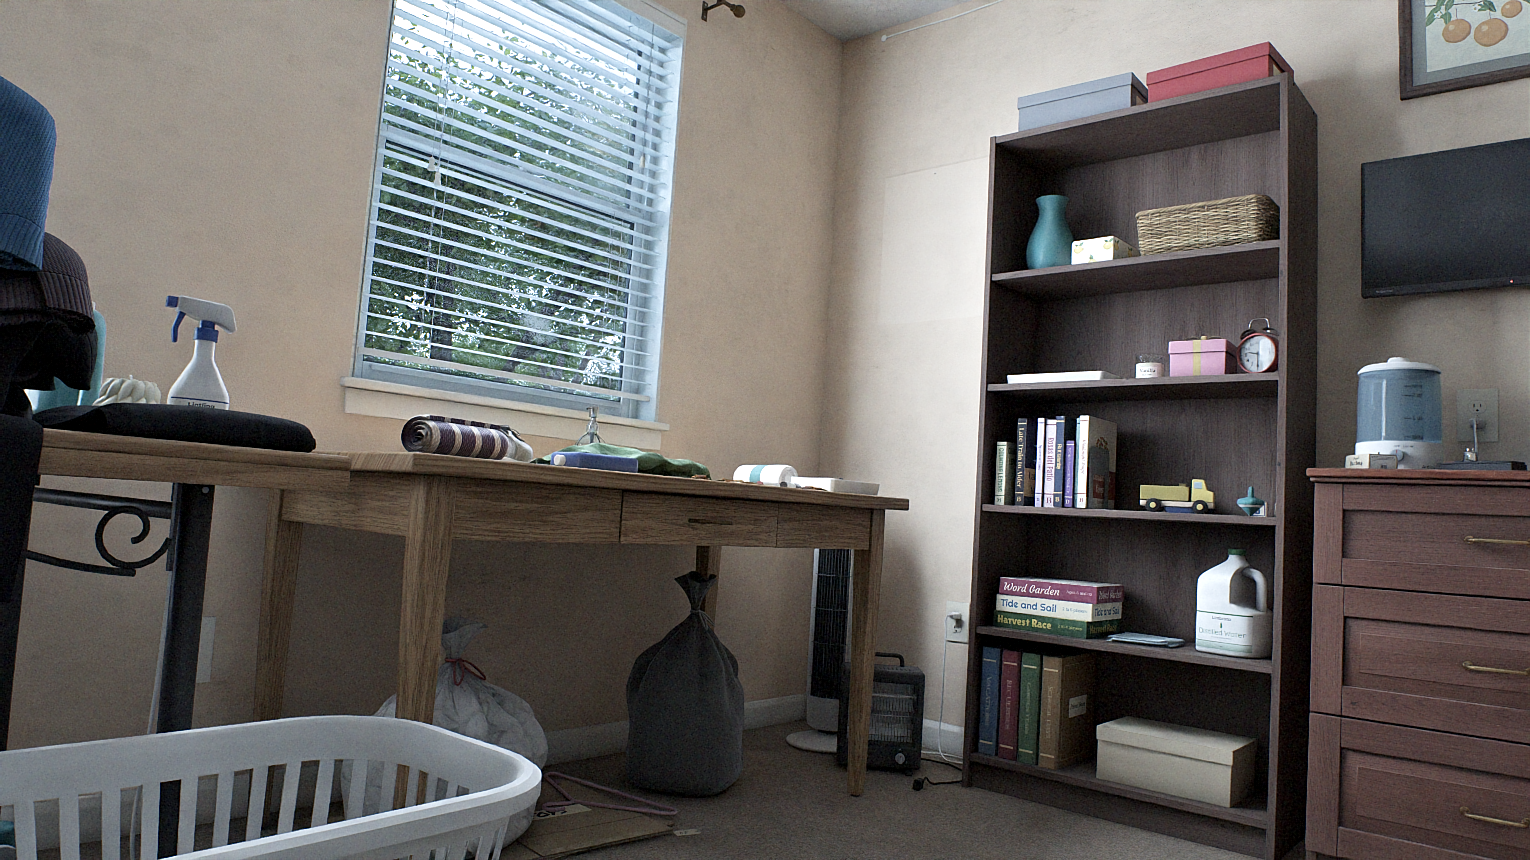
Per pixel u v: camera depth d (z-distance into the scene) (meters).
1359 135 2.416
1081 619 2.493
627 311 2.925
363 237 2.219
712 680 2.389
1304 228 2.334
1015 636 2.562
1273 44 2.577
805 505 2.302
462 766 1.176
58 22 1.770
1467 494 1.803
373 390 2.223
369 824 0.873
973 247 3.134
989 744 2.605
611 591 2.751
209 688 1.961
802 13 3.398
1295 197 2.272
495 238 2.539
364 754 1.253
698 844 2.034
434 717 1.812
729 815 2.243
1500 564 1.764
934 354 3.190
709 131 3.063
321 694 2.134
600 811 2.163
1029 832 2.244
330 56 2.161
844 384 3.422
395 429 2.273
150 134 1.889
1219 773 2.233
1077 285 2.712
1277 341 2.317
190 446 1.104
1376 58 2.406
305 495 1.888
